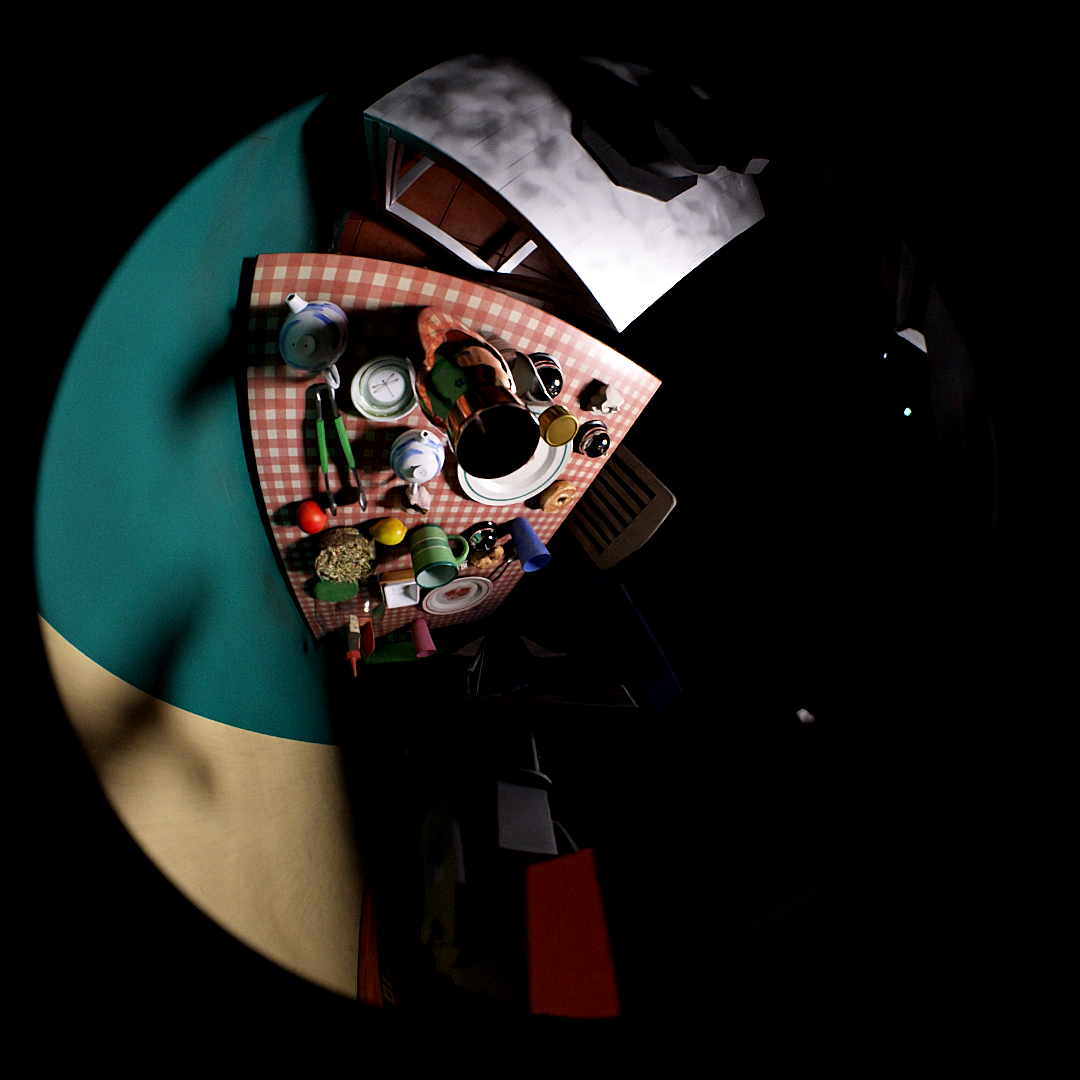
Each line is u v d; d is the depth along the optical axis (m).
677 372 1.399
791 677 2.499
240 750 0.153
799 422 2.366
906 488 1.168
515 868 0.062
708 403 1.732
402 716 0.121
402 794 1.544
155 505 0.095
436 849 0.059
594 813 1.908
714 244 0.231
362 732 1.674
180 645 0.114
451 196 0.435
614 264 0.262
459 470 0.473
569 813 1.859
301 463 0.342
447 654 0.169
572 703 0.128
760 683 2.892
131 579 0.064
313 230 0.227
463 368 0.149
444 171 0.344
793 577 2.634
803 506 2.488
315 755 0.418
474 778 0.091
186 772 0.057
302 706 0.458
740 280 0.814
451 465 0.481
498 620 3.055
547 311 0.916
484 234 0.589
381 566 0.619
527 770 0.093
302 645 0.606
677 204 0.174
